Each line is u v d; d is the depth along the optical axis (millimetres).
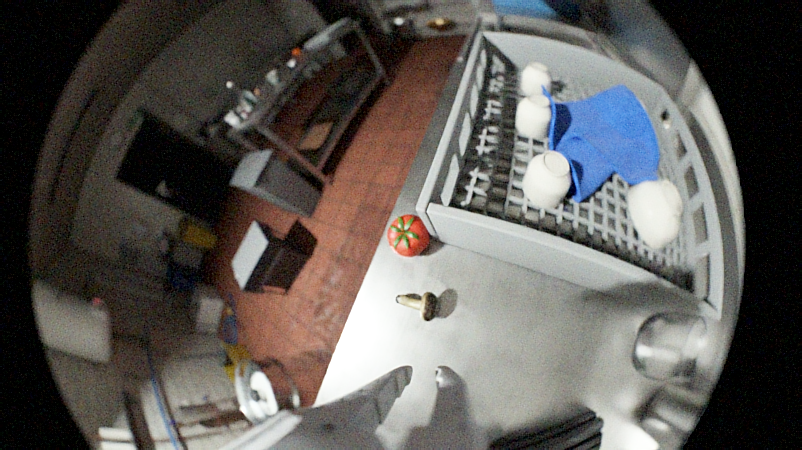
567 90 234
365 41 1329
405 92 1740
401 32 1916
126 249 1323
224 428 788
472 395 200
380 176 1503
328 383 280
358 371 269
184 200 2820
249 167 1220
